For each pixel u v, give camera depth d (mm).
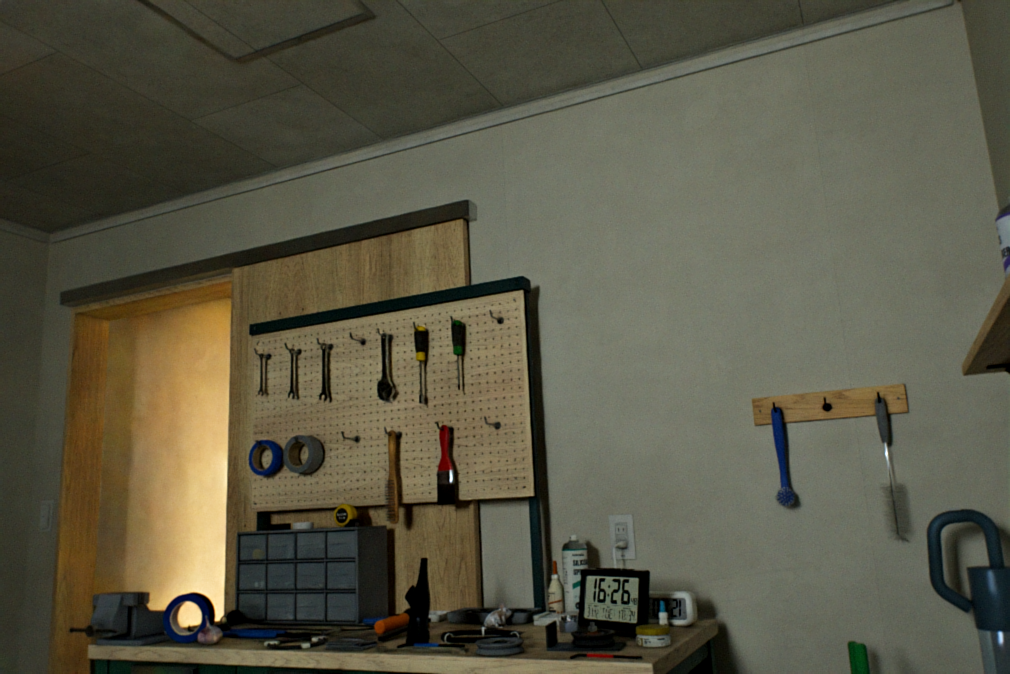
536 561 2192
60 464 3217
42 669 3068
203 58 2253
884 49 2132
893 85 2107
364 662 1718
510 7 2091
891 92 2107
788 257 2148
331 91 2458
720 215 2245
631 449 2241
